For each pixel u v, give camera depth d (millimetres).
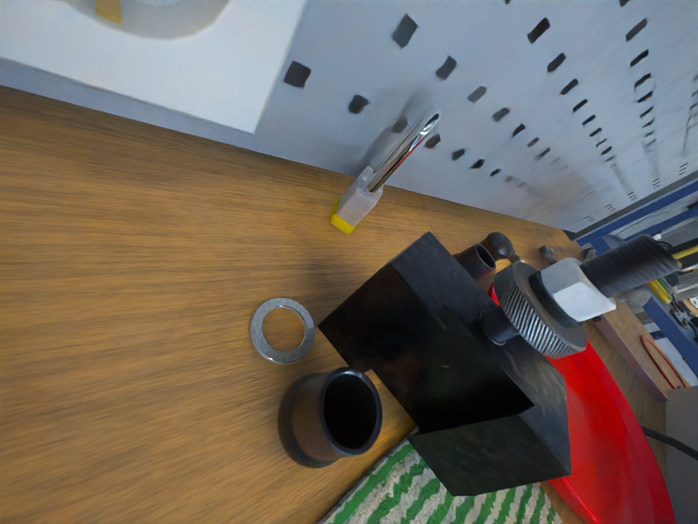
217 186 152
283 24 65
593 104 231
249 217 154
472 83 166
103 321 94
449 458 120
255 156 183
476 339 105
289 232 165
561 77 189
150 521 78
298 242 165
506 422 98
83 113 130
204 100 73
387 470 120
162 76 65
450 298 111
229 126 83
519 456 99
